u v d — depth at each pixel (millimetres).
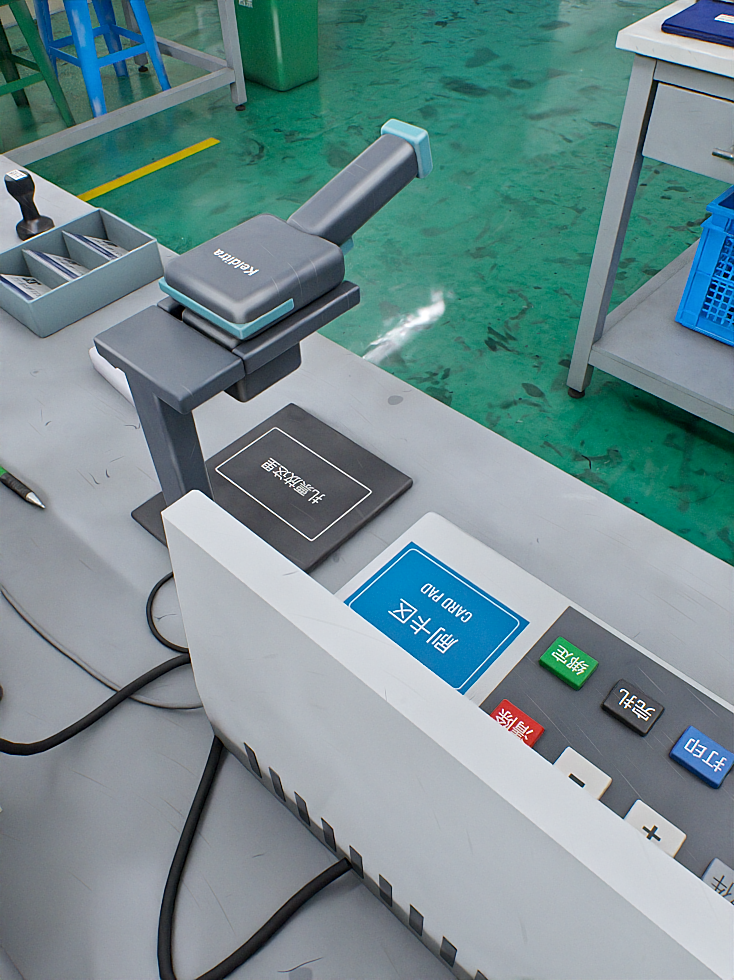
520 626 493
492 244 2273
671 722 447
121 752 482
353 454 633
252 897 425
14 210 943
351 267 2211
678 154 1337
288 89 3062
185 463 489
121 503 621
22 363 744
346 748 331
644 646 522
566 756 430
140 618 548
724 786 422
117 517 611
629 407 1790
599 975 274
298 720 354
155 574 573
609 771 429
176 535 345
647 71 1294
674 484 1628
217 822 453
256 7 2877
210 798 462
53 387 719
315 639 301
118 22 3660
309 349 746
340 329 2018
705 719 448
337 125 2842
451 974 399
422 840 324
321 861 437
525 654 479
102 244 846
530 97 2961
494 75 3114
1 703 507
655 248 2235
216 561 328
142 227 2391
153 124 2890
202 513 345
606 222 1502
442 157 2650
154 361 442
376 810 343
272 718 378
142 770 474
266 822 452
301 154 2693
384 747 304
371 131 2800
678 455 1684
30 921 420
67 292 762
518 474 630
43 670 522
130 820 455
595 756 435
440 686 286
